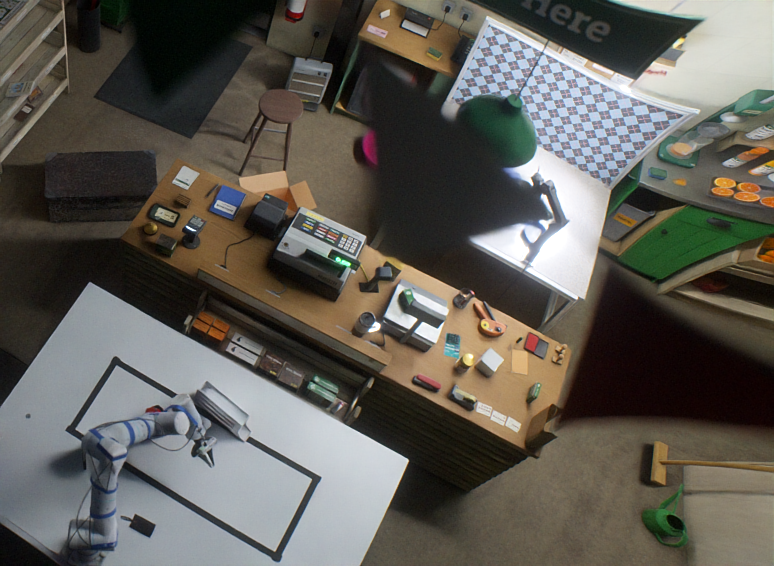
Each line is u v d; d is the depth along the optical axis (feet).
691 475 13.088
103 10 20.503
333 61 18.466
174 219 13.712
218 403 11.380
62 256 16.877
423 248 2.026
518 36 13.340
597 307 1.677
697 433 13.637
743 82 13.283
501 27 13.475
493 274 15.984
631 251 15.147
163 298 14.643
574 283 13.120
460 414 11.356
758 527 11.973
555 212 1.560
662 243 14.497
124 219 17.296
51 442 11.717
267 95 16.430
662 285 15.291
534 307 15.444
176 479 11.293
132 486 11.272
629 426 13.724
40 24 17.077
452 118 1.565
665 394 1.750
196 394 11.677
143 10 1.890
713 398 1.685
